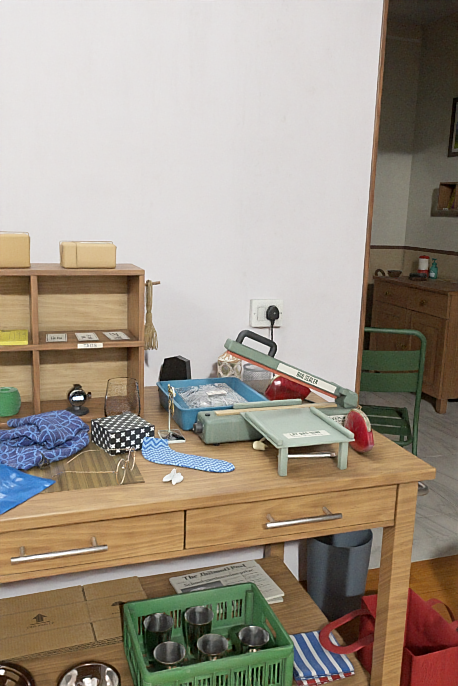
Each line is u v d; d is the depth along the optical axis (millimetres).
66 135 1788
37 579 2010
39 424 1420
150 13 1796
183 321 2000
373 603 1888
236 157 1954
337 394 1610
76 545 1219
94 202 1846
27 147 1762
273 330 2105
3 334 1628
